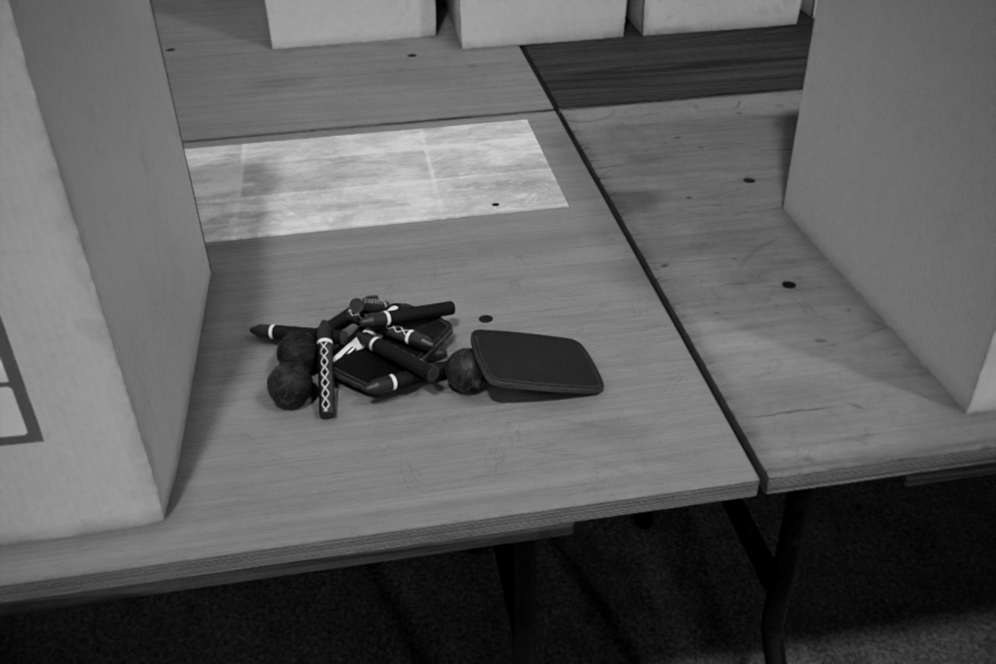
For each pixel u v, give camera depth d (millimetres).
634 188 1068
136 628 1475
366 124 1226
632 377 795
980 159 695
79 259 547
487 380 742
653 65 1376
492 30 1437
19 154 507
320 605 1504
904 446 721
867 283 871
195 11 1621
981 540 1587
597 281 915
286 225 1013
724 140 1166
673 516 1643
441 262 948
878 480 1704
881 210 832
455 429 746
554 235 987
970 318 730
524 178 1092
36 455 620
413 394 782
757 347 825
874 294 861
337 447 732
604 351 824
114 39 657
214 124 1234
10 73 483
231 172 1118
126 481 643
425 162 1130
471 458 719
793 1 1487
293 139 1192
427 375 751
